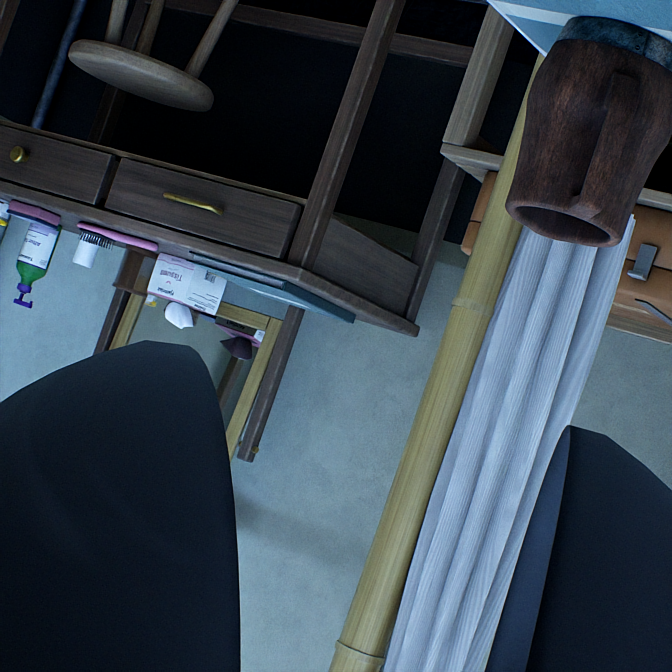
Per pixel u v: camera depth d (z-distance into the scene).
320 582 3.378
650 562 0.059
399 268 3.236
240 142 3.730
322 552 3.388
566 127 1.368
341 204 3.557
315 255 2.956
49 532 0.056
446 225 3.326
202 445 0.058
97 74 3.409
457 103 2.829
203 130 3.792
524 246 1.697
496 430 1.658
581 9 1.379
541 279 1.676
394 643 1.689
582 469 0.063
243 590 3.455
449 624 1.651
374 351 3.425
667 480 3.046
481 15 3.500
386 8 2.962
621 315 2.947
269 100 3.715
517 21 1.485
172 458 0.057
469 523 1.653
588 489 0.061
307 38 3.700
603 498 0.061
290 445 3.473
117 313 3.656
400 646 1.686
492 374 1.683
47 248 3.667
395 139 3.518
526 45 3.433
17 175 3.312
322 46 3.673
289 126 3.672
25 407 0.064
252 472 3.511
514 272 1.696
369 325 3.443
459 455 1.678
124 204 3.151
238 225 3.001
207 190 3.056
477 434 1.679
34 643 0.053
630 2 1.316
